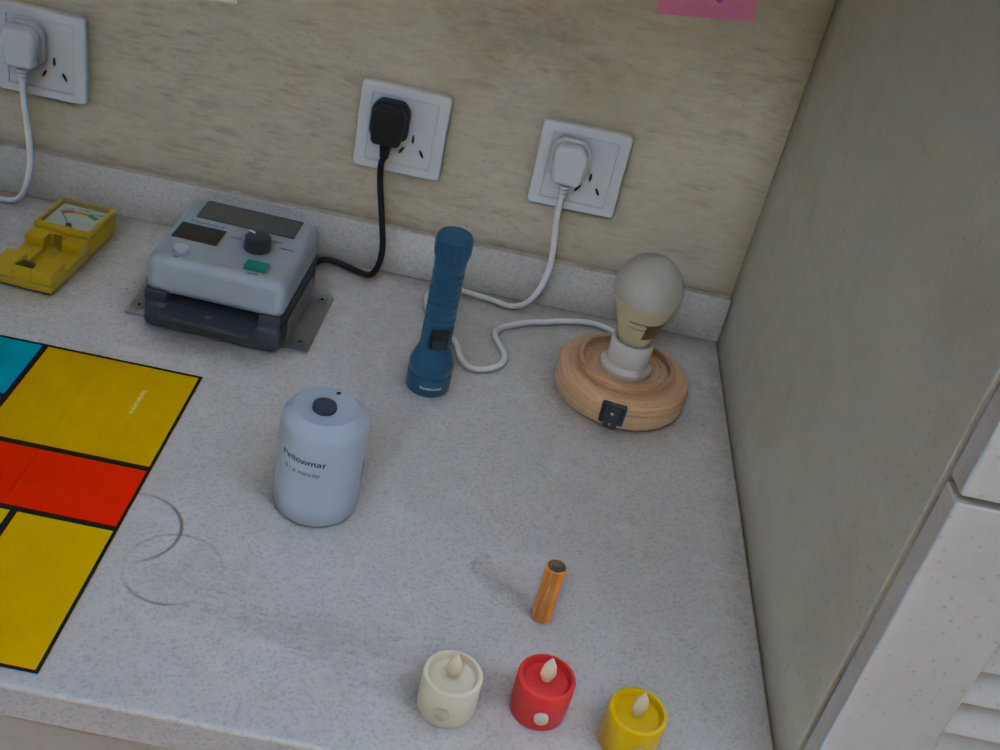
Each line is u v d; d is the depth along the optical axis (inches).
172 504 31.54
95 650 27.00
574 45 39.22
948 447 22.27
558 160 40.19
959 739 25.71
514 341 41.93
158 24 40.19
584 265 43.71
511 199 42.62
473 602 30.62
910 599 23.09
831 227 32.97
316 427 30.10
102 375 35.61
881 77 31.26
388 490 33.74
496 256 43.47
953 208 24.46
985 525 21.88
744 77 39.28
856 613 25.13
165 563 29.69
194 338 38.27
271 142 42.26
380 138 40.36
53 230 40.62
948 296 23.76
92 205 42.19
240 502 32.12
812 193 35.72
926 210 25.97
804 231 35.72
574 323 43.62
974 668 23.98
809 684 27.08
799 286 34.99
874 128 30.94
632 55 39.22
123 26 40.35
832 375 30.13
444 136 41.13
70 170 43.15
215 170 43.11
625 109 40.30
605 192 41.78
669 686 29.47
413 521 32.82
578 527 33.97
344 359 38.91
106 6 40.01
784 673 29.00
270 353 38.38
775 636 30.31
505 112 40.77
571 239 43.30
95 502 30.98
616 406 37.80
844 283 30.73
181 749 26.41
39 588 28.16
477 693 26.87
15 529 29.62
